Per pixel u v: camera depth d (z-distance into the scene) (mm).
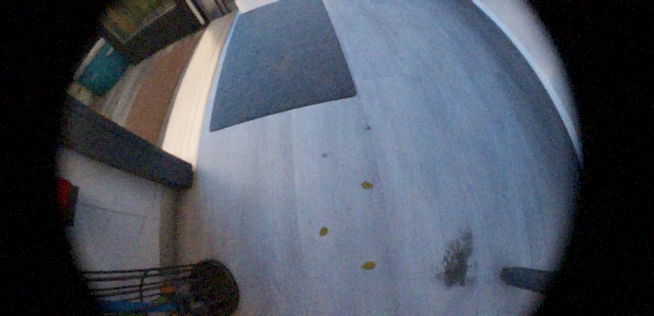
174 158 400
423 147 380
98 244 188
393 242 330
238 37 653
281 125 458
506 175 318
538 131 325
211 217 409
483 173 334
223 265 361
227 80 557
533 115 342
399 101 428
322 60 509
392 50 491
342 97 453
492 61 427
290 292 327
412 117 408
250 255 365
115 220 241
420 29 514
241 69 563
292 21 622
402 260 314
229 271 356
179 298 199
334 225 360
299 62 522
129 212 282
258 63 556
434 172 358
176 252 391
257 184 417
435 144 377
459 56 451
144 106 652
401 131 401
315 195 387
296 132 444
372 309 291
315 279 330
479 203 316
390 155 388
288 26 611
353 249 339
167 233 380
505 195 305
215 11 760
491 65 423
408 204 348
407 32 514
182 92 600
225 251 375
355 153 403
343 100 453
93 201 198
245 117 483
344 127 428
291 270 342
